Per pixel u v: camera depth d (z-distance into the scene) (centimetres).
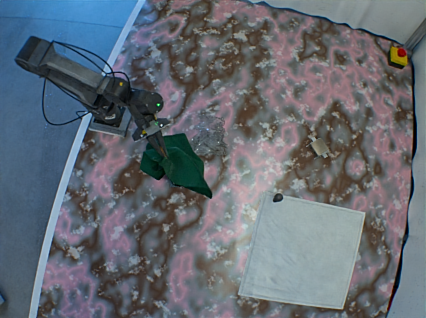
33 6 225.3
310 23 123.0
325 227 101.3
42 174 186.4
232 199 103.9
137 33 121.1
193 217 102.3
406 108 113.2
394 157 107.8
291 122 110.9
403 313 83.8
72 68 79.2
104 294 95.3
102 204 103.2
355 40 121.2
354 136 109.8
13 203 181.2
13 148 191.0
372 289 95.4
